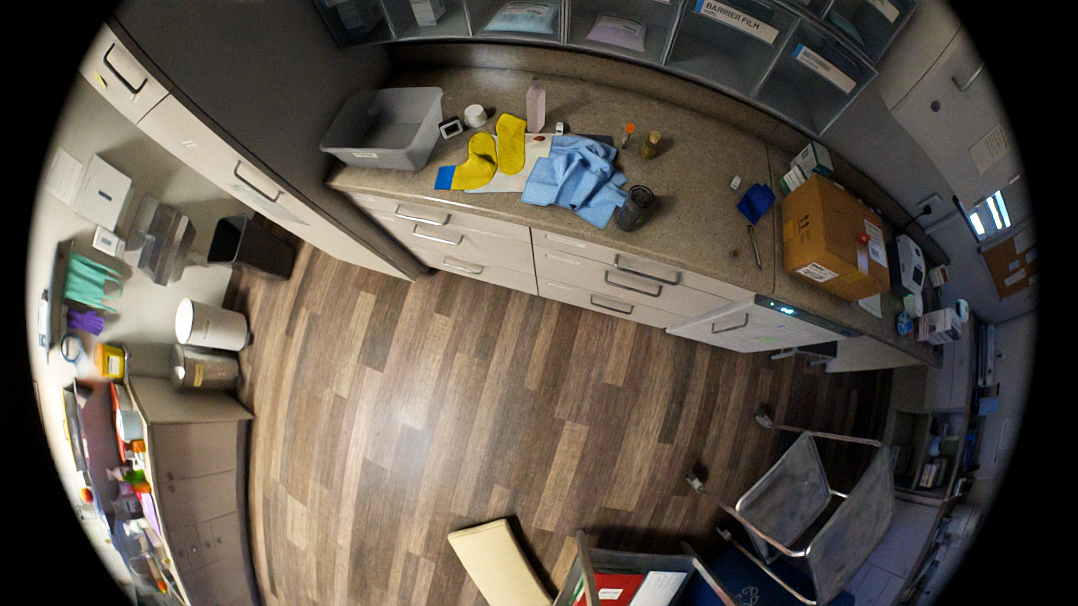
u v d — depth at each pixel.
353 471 1.358
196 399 1.099
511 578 1.101
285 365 1.506
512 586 1.086
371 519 1.290
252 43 0.306
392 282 1.589
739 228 0.622
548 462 1.354
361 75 0.678
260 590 1.042
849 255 0.439
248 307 1.608
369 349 1.512
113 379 0.506
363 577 1.182
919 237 0.541
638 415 1.385
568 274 0.987
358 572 1.191
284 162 0.553
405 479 1.349
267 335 1.555
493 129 0.706
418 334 1.520
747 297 0.756
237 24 0.241
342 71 0.602
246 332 1.534
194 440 0.893
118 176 0.415
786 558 1.059
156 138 0.331
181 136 0.335
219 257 1.257
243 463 1.331
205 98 0.270
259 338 1.553
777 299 0.609
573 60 0.680
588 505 1.291
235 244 1.383
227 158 0.443
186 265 1.141
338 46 0.541
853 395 1.284
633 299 1.047
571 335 1.488
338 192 0.788
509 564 1.129
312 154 0.635
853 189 0.627
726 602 0.633
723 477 1.272
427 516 1.298
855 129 0.458
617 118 0.702
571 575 1.032
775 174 0.655
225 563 0.812
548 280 1.126
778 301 0.643
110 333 0.520
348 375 1.483
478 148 0.687
